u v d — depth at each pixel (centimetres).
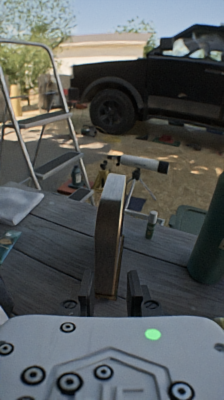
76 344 6.6
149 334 7.0
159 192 182.4
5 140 323.1
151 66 261.1
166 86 267.8
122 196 25.9
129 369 5.5
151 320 7.9
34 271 34.7
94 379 5.1
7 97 77.4
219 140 378.5
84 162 236.4
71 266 36.2
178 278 34.3
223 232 26.8
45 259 37.2
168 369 5.3
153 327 7.5
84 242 41.6
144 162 144.5
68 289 32.0
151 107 296.1
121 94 304.4
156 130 402.5
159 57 250.1
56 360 5.8
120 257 37.3
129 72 278.7
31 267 35.4
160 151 283.0
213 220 27.8
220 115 256.7
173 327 7.4
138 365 5.6
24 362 5.6
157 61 253.8
